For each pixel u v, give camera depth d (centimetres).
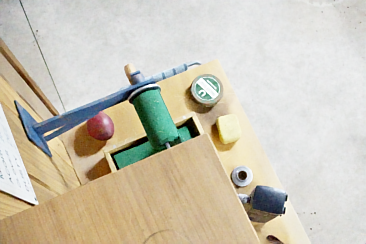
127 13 228.5
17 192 57.6
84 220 42.5
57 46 221.4
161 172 44.1
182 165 44.4
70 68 219.0
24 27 222.8
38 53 219.8
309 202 209.9
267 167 123.6
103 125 116.4
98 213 42.7
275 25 232.2
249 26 231.1
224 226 43.2
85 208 42.8
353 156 217.0
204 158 44.8
